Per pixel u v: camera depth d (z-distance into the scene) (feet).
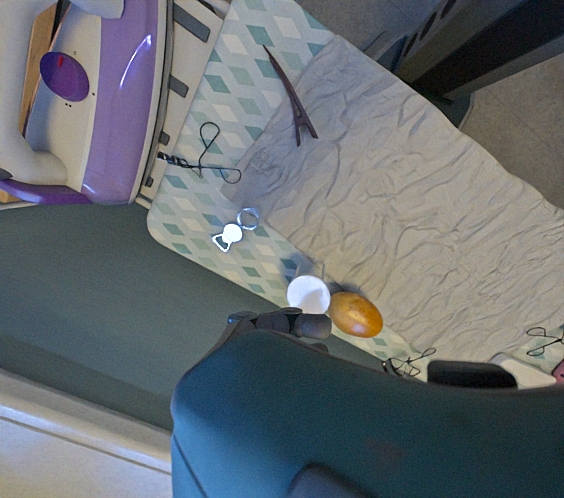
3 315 0.824
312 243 1.048
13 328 0.808
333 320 1.027
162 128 0.963
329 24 3.033
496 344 1.250
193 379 0.170
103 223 1.569
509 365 1.233
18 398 0.625
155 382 0.916
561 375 1.275
